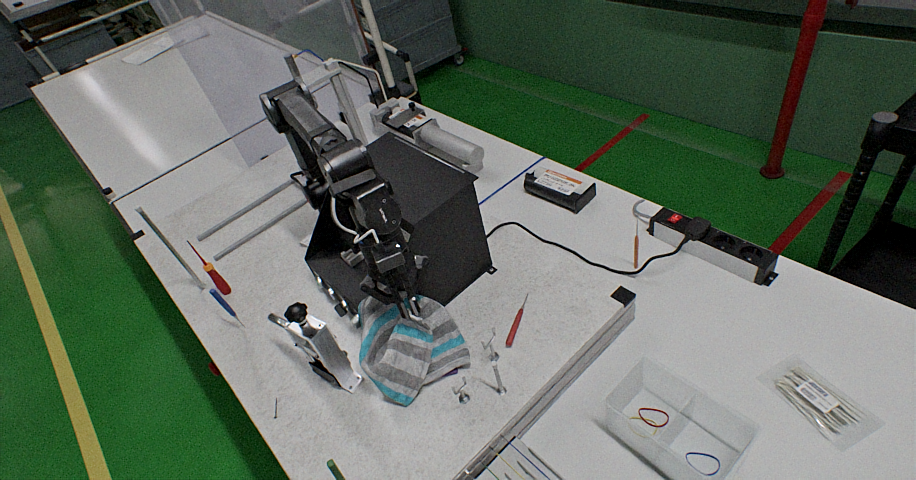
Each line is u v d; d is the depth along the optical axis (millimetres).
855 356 945
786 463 847
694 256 1168
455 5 4071
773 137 2527
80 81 2777
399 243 871
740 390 940
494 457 839
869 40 2251
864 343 958
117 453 2282
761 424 894
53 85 2806
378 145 1160
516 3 3582
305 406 1004
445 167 1050
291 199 1503
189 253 1420
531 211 1380
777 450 862
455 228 1030
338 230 1209
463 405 937
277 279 1274
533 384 938
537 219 1354
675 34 2852
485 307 1083
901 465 820
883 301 1008
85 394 2554
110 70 2814
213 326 1206
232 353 1136
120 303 2977
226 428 2252
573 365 981
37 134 4885
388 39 3751
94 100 2557
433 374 973
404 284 904
